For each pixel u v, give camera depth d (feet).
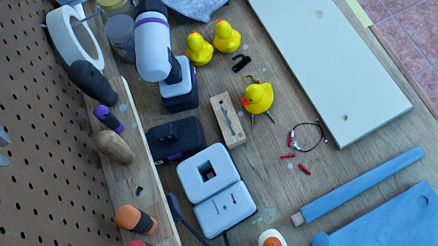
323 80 3.146
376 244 2.544
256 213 2.718
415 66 6.489
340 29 3.367
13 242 1.090
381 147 2.934
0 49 1.501
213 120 3.086
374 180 2.750
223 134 2.939
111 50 3.407
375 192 2.784
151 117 3.118
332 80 3.143
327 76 3.161
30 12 1.959
